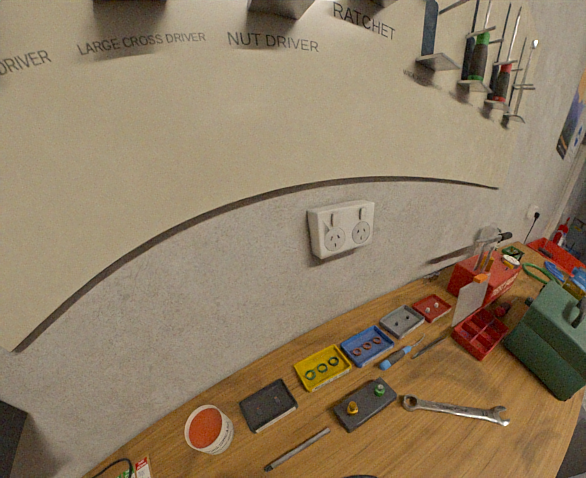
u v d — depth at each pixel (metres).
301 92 0.129
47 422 0.156
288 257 0.334
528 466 0.298
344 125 0.190
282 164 0.201
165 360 0.303
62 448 0.194
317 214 0.273
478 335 0.458
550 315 0.322
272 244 0.299
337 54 0.097
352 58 0.106
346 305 0.519
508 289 0.598
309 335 0.483
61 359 0.150
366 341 0.467
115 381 0.246
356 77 0.131
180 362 0.328
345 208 0.289
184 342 0.310
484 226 0.638
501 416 0.360
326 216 0.283
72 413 0.195
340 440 0.348
